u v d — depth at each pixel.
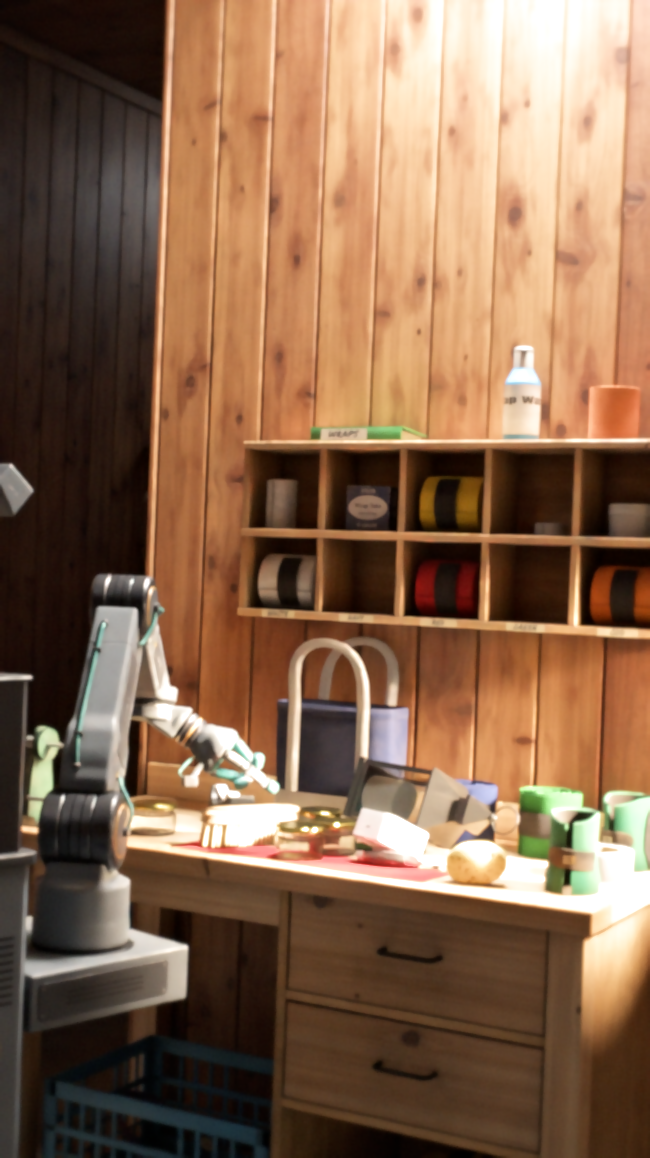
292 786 3.090
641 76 2.956
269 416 3.336
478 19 3.115
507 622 2.929
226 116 3.392
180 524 3.440
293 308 3.310
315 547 3.269
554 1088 2.476
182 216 3.444
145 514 5.398
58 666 5.054
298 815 2.930
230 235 3.385
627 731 2.959
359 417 3.234
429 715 3.153
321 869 2.676
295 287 3.308
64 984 2.223
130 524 5.367
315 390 3.290
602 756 2.983
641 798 2.828
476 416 3.110
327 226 3.273
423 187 3.169
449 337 3.139
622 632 2.810
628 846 2.754
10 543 4.824
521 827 2.867
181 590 3.438
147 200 5.379
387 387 3.204
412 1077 2.561
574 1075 2.460
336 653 3.202
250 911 2.754
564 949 2.470
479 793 2.907
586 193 3.006
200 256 3.421
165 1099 3.305
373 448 3.052
